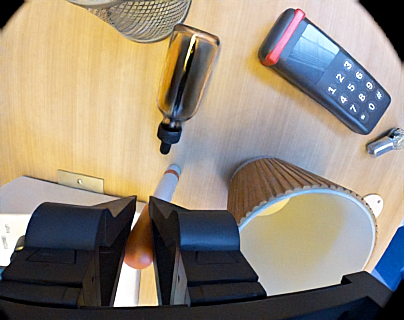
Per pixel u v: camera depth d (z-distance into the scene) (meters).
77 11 0.178
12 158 0.238
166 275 0.088
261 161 0.187
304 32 0.150
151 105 0.206
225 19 0.175
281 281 0.160
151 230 0.113
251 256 0.178
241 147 0.214
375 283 0.051
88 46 0.190
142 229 0.112
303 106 0.195
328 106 0.175
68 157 0.232
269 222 0.224
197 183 0.231
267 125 0.204
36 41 0.189
